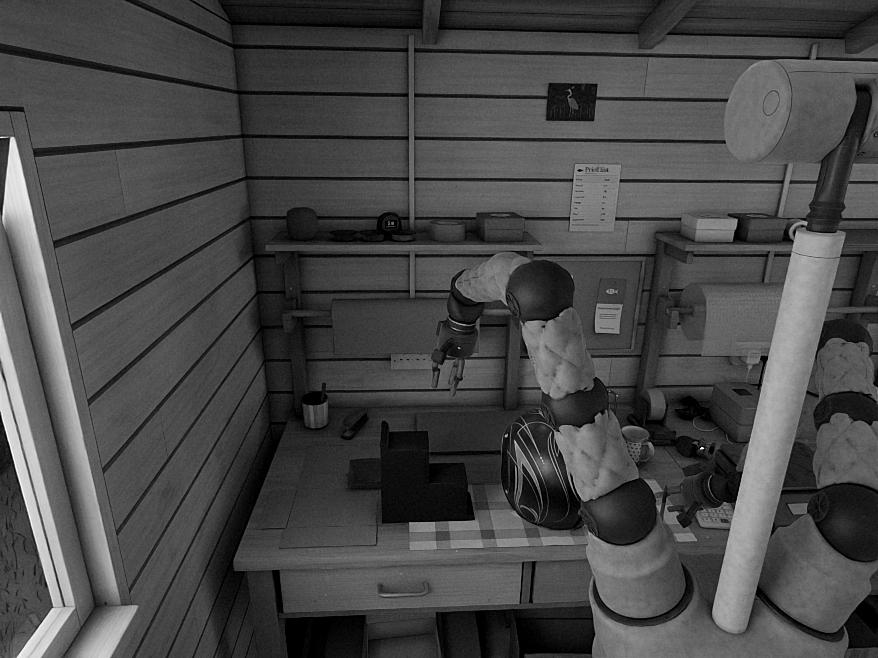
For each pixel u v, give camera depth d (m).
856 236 1.768
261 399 1.896
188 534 1.255
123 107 0.981
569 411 0.877
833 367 1.052
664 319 1.847
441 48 1.654
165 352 1.143
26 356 0.781
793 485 1.466
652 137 1.774
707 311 1.817
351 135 1.718
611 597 0.936
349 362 1.965
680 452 1.755
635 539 0.894
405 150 1.742
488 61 1.673
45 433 0.822
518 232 1.671
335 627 1.932
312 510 1.476
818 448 0.983
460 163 1.765
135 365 1.016
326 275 1.858
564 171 1.793
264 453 1.929
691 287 1.950
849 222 1.906
